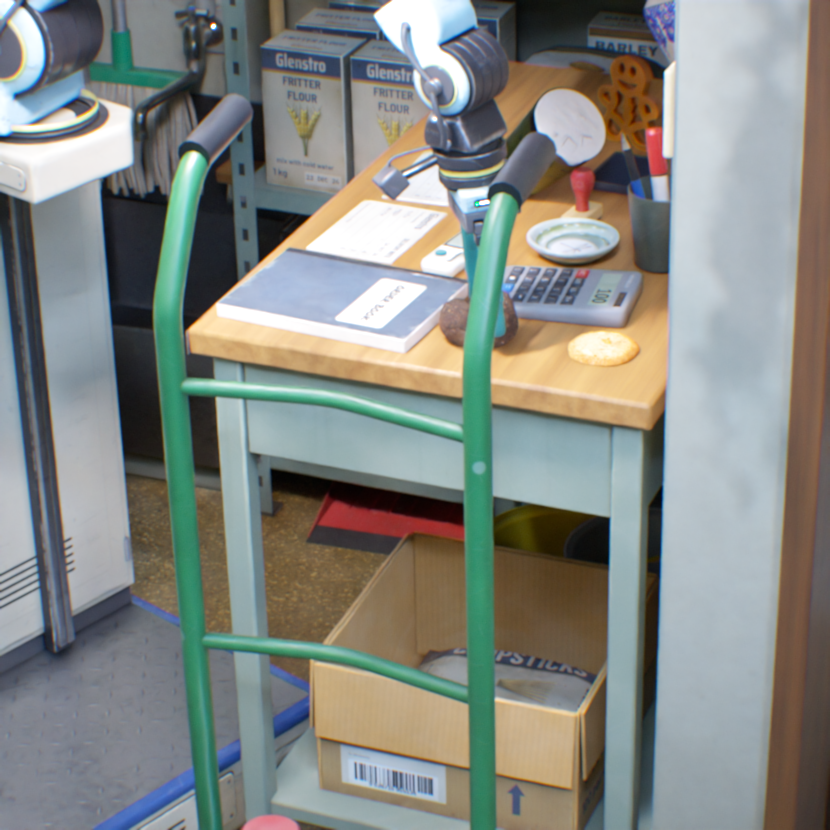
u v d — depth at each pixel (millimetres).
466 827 2675
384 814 2699
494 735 2248
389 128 3371
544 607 2871
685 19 2081
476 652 2197
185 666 2343
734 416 2236
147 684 3043
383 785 2705
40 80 2523
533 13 3701
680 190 2155
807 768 2408
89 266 2960
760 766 2399
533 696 2797
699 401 2243
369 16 3493
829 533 2304
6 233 2827
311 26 3466
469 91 2257
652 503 3494
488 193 2073
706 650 2363
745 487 2265
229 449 2518
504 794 2647
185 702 3007
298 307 2462
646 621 2755
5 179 2542
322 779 2735
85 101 2632
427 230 2651
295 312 2451
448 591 2912
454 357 2386
